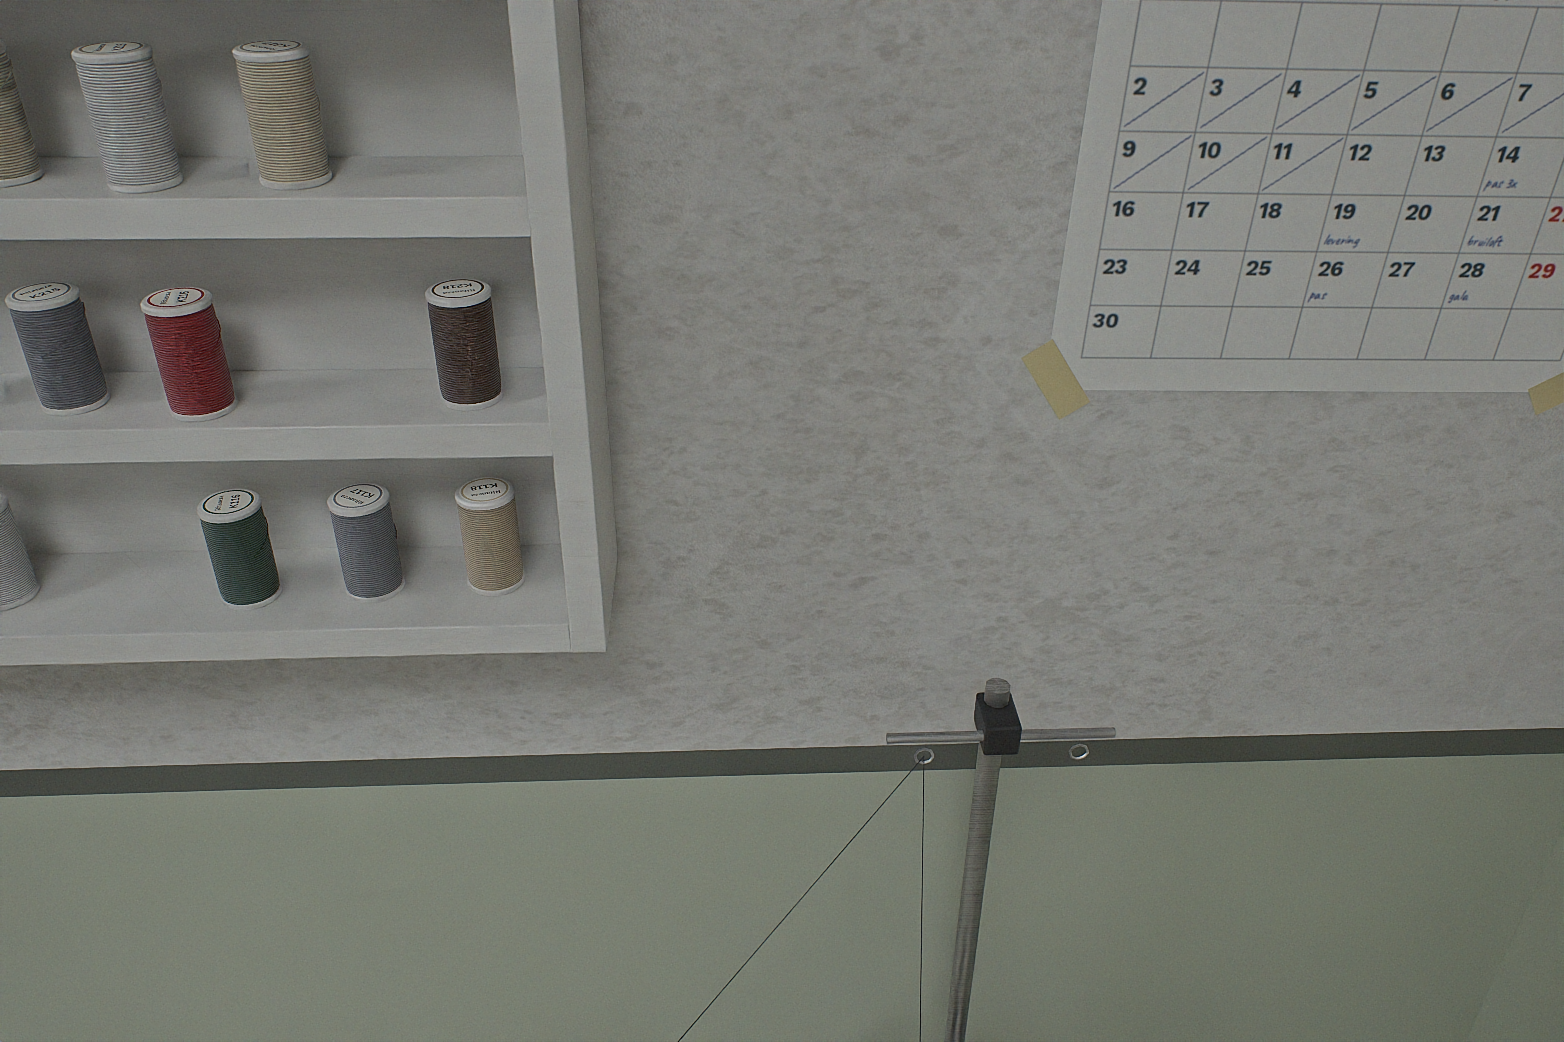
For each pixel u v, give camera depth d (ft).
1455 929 3.059
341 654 2.110
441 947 2.913
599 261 2.082
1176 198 2.073
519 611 2.132
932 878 2.877
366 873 2.778
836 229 2.074
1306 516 2.416
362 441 1.951
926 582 2.451
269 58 1.685
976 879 2.503
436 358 1.962
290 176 1.769
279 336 2.080
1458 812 2.851
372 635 2.093
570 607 2.080
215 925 2.838
